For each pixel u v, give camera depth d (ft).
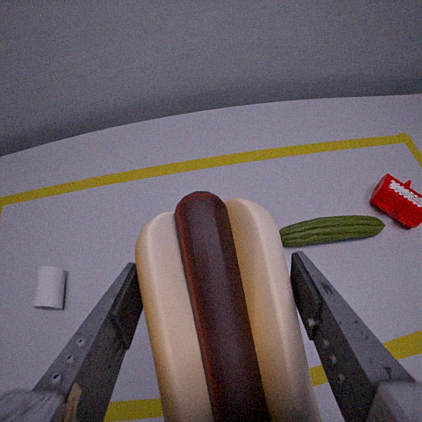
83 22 1.166
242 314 0.295
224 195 1.332
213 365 0.275
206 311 0.292
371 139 1.474
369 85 1.837
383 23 1.385
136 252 0.321
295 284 0.325
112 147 1.577
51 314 1.059
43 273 1.025
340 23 1.365
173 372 0.264
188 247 0.310
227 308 0.291
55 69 1.359
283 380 0.256
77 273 1.163
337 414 0.779
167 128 1.623
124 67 1.468
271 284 0.287
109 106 1.701
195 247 0.306
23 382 0.901
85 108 1.667
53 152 1.612
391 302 0.969
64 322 1.039
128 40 1.319
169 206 1.322
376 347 0.168
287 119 1.598
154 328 0.290
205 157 1.472
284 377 0.256
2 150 1.784
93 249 1.224
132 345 0.982
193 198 0.318
